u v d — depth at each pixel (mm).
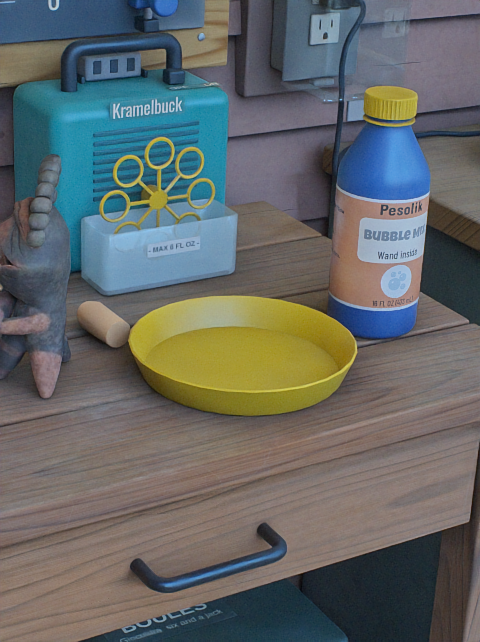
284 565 1042
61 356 1024
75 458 940
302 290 1221
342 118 1355
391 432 1022
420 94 1533
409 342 1132
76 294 1191
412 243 1106
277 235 1340
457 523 1124
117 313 1159
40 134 1188
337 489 1041
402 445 1059
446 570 1176
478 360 1107
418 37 1514
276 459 975
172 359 1078
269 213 1395
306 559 1052
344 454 1006
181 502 969
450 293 1361
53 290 997
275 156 1475
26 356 1078
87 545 941
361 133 1096
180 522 975
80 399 1018
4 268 981
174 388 1007
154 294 1198
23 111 1212
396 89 1095
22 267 976
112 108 1181
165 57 1312
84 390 1031
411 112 1080
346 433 999
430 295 1389
